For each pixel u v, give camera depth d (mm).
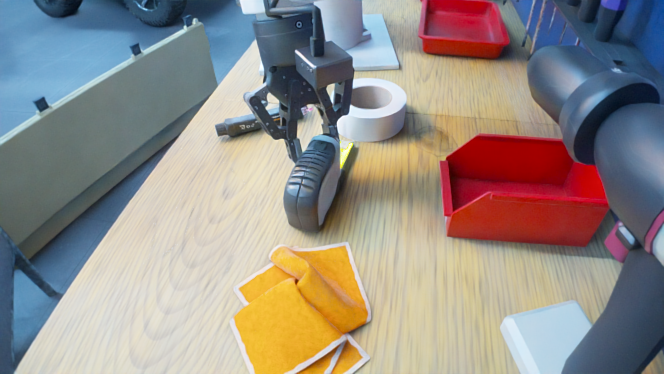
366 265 421
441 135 590
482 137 465
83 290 403
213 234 459
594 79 194
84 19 3800
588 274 401
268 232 459
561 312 283
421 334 362
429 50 786
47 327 370
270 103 675
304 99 446
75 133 1587
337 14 754
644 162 155
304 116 639
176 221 476
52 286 1467
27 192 1454
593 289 387
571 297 382
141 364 344
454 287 398
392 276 410
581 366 225
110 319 378
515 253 426
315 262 421
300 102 445
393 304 386
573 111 196
